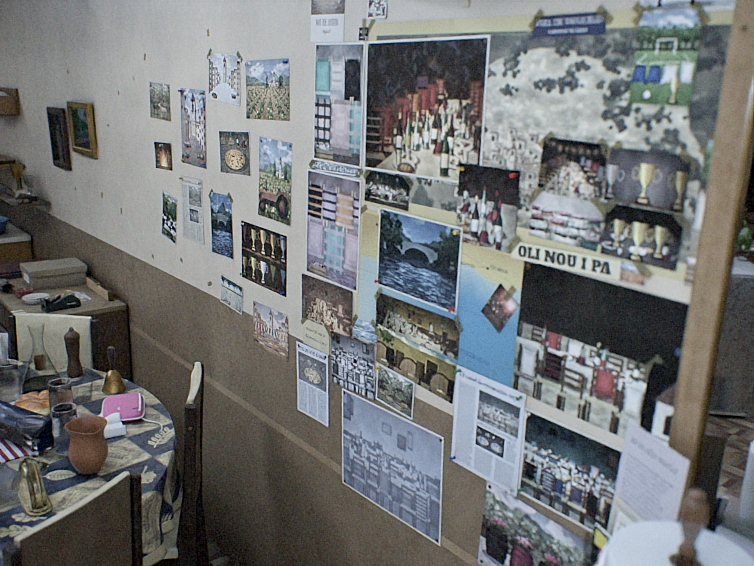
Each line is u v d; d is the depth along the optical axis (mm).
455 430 1695
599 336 1351
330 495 2163
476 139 1514
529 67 1386
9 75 4220
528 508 1551
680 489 1118
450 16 1524
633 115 1235
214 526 2863
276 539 2472
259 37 2103
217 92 2340
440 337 1687
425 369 1745
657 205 1223
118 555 1658
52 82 3628
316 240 2025
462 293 1612
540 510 1528
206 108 2415
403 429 1846
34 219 4250
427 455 1787
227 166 2359
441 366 1699
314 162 1979
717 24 1107
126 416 2222
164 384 3054
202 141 2469
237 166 2309
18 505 1783
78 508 1507
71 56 3358
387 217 1771
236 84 2240
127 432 2169
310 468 2230
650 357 1276
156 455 2042
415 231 1700
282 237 2162
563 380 1430
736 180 1039
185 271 2729
